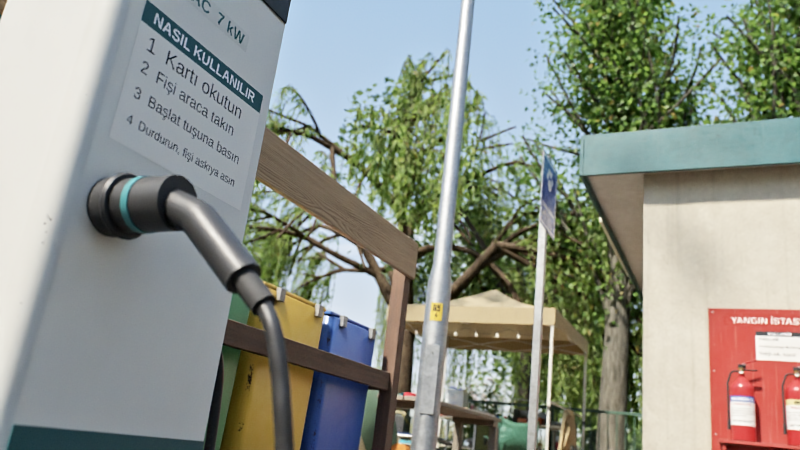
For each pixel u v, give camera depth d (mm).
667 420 4859
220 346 1005
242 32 1074
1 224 782
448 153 3698
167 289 913
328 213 2335
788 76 10881
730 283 4987
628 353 11482
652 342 5074
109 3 863
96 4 856
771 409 4601
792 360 4645
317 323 2437
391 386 2780
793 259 4868
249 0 1093
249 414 2088
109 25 855
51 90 829
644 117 10837
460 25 3960
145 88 889
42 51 866
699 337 4953
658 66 11950
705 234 5173
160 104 912
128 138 861
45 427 743
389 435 2741
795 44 11230
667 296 5138
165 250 912
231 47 1049
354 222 2496
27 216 767
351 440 2642
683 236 5234
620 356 11373
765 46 11013
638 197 6008
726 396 4737
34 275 754
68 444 768
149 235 888
